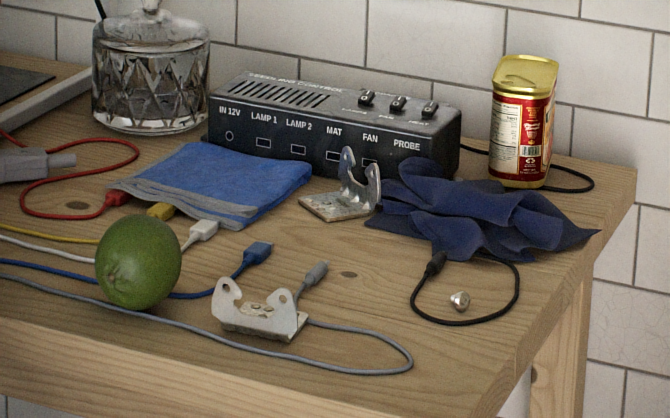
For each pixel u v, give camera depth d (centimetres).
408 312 128.5
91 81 173.0
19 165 147.5
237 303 128.1
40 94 165.5
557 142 168.6
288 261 136.2
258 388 116.6
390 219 145.5
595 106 166.4
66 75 178.3
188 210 142.9
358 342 123.2
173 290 129.6
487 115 170.7
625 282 169.2
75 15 186.0
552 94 155.0
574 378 160.6
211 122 157.2
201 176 150.1
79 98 171.4
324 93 158.8
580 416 164.9
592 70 165.8
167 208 142.7
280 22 177.0
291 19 176.5
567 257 140.4
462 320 126.9
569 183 156.9
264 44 178.2
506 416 177.0
